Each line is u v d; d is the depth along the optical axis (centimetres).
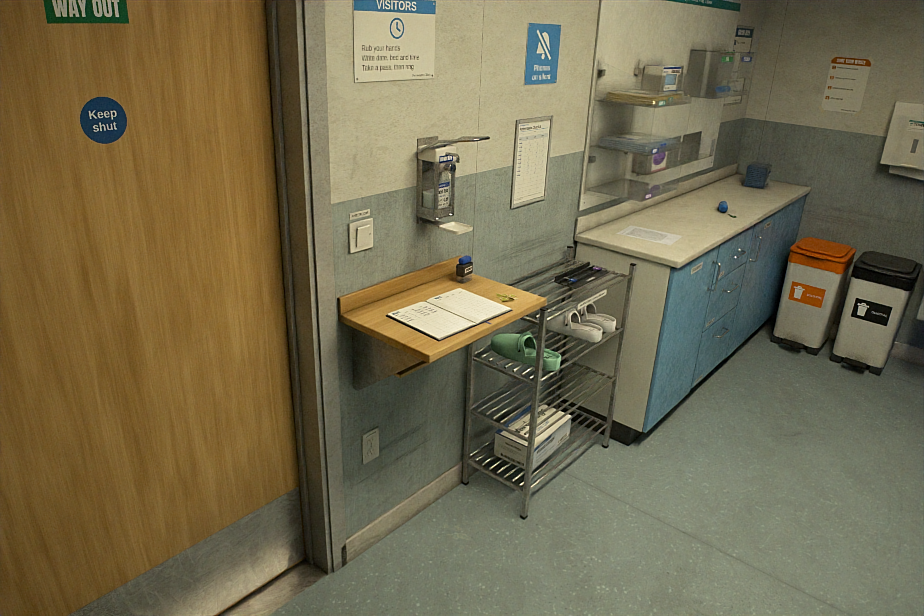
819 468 278.5
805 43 366.7
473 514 246.0
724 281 306.6
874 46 344.8
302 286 177.3
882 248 370.0
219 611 197.4
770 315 403.8
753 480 269.9
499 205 230.3
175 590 182.2
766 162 399.6
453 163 189.7
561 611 205.6
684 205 329.9
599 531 239.7
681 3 289.9
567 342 295.9
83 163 132.6
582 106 253.2
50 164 127.9
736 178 399.1
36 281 132.1
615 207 295.8
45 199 129.0
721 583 217.8
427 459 241.6
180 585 183.0
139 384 156.5
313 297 176.9
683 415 314.9
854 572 223.1
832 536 239.7
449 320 182.4
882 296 345.1
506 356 236.6
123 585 168.4
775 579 219.8
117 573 166.2
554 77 232.9
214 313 167.1
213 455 179.5
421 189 194.5
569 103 245.7
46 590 152.2
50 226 131.2
